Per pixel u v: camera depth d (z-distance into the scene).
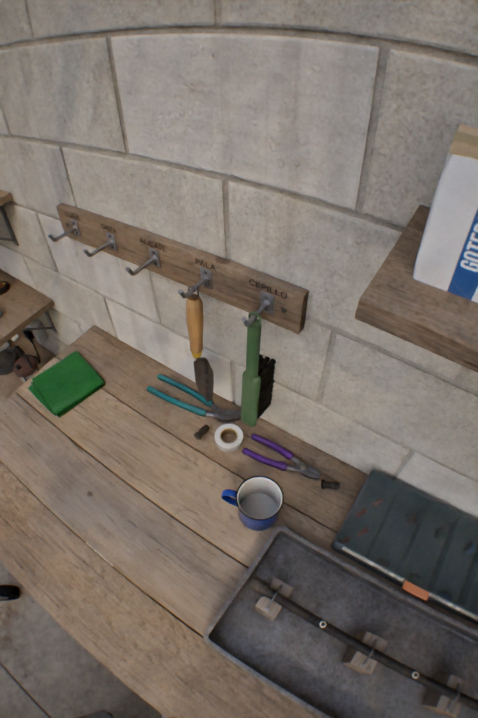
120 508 0.778
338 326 0.603
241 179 0.536
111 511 0.774
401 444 0.696
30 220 0.979
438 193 0.256
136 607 0.645
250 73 0.417
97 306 1.062
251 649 0.591
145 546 0.725
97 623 0.623
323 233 0.513
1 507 0.772
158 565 0.700
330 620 0.617
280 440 0.878
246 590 0.662
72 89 0.588
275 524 0.749
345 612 0.625
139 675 0.564
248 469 0.834
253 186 0.533
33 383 0.994
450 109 0.325
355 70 0.352
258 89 0.426
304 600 0.645
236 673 0.567
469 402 0.536
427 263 0.297
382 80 0.348
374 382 0.631
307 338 0.661
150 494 0.799
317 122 0.415
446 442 0.615
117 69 0.514
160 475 0.828
